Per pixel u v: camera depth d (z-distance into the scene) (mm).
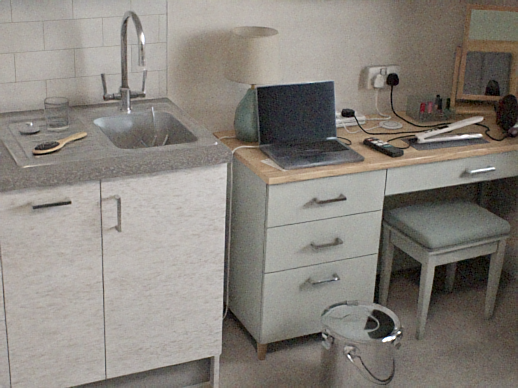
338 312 3212
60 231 2719
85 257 2786
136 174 2725
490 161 3444
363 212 3290
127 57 3204
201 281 2997
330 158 3192
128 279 2879
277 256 3196
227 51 3364
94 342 2914
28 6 2997
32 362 2847
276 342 3510
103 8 3103
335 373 3126
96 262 2809
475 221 3527
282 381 3275
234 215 3380
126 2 3128
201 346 3097
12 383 2845
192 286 2990
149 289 2925
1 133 2887
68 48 3104
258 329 3318
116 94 3117
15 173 2598
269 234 3146
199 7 3254
